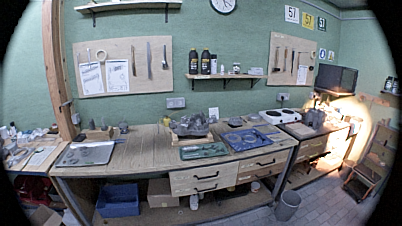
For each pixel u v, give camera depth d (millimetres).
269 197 1500
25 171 738
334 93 1655
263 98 1815
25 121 1183
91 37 1157
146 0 1048
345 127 1515
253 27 1488
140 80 1379
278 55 1593
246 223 1370
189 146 1116
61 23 988
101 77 1274
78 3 1010
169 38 1315
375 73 1393
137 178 1767
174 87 1513
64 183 860
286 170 1454
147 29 1268
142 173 964
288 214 1266
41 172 778
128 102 1448
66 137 1187
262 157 1187
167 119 1501
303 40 1652
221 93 1657
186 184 1086
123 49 1247
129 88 1377
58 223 969
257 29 1505
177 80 1497
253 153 1115
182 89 1540
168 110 1577
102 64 1240
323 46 1799
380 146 1282
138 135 1339
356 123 1548
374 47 1330
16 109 1110
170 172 1014
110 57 1240
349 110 1874
